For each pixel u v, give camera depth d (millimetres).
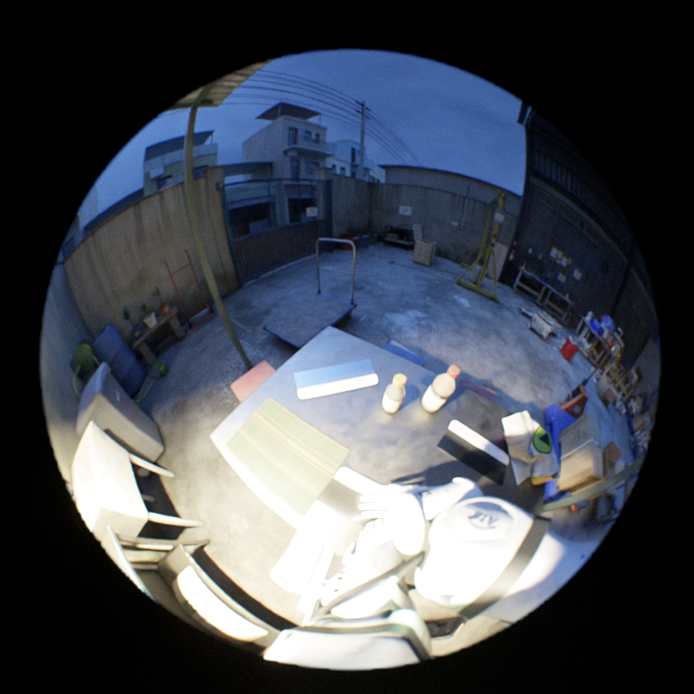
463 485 145
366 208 4860
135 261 960
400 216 4731
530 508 246
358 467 436
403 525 119
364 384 621
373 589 66
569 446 615
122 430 477
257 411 535
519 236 2861
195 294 2187
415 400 584
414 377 651
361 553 139
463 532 70
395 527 138
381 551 137
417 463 438
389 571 71
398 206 4503
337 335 805
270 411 539
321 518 334
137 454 593
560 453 722
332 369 669
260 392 589
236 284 2820
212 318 2217
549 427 1039
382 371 669
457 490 139
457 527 77
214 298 993
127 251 751
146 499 451
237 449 441
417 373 665
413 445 477
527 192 1670
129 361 1085
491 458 413
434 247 3905
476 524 73
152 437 784
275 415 530
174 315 1667
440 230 4360
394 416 544
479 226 3523
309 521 326
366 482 403
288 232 3122
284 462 434
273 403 562
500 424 496
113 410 414
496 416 521
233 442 454
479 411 542
